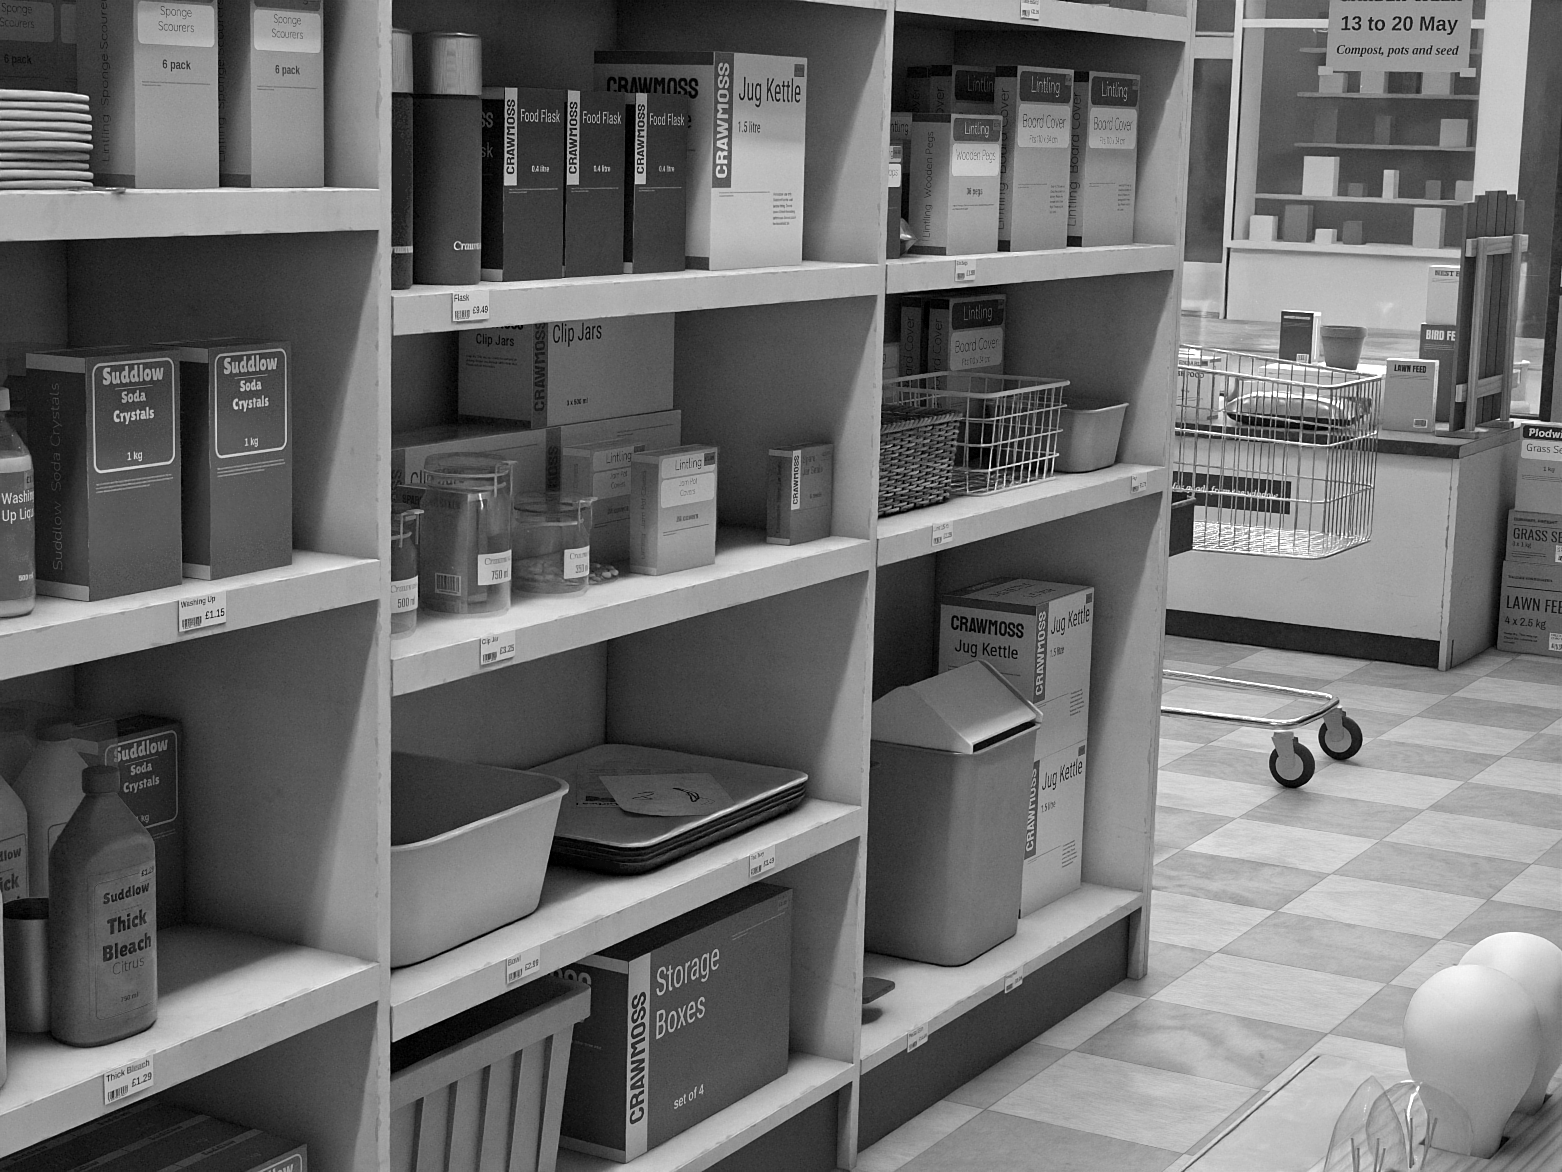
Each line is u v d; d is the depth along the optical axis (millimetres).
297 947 2689
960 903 3968
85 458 2296
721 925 3338
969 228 3713
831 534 3480
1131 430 4317
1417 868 5170
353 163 2533
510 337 3221
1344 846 5318
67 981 2374
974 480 4034
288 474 2517
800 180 3296
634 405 3408
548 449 3253
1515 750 6201
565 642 2869
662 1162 3213
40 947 2409
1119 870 4432
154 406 2359
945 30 4352
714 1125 3336
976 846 3970
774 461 3378
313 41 2488
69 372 2292
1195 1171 1237
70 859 2355
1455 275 7511
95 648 2261
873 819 4004
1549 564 7327
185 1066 2415
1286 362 6041
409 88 2619
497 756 3485
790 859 3354
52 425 2310
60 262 2728
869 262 3399
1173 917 4804
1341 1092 1344
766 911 3432
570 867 3186
